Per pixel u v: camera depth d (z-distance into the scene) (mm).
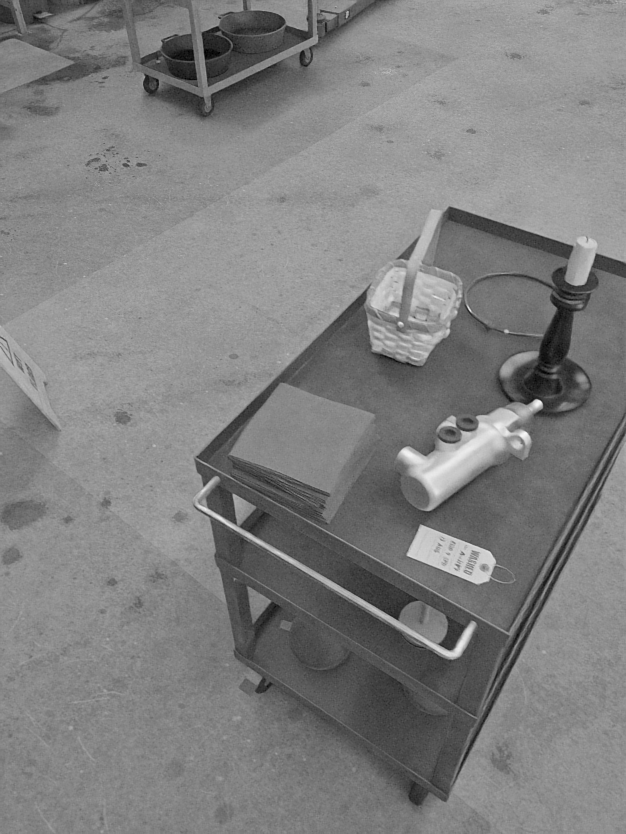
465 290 1508
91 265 3003
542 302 1497
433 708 1607
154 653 1868
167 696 1793
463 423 1141
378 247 3064
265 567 1418
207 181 3442
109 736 1732
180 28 4719
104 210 3283
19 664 1855
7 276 2959
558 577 1808
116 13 4905
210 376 2553
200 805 1629
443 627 1309
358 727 1603
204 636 1897
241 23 4271
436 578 1069
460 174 3453
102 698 1793
